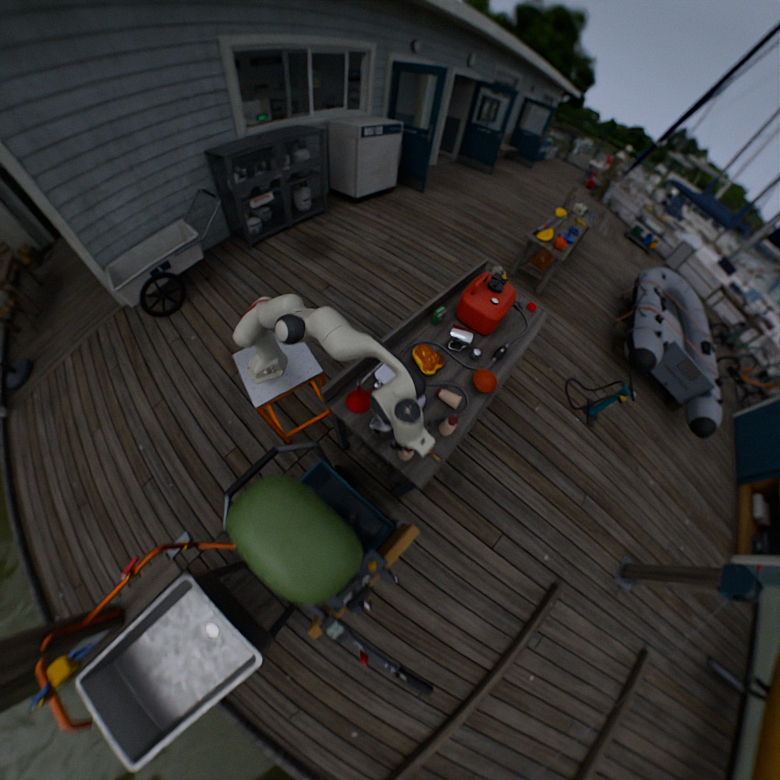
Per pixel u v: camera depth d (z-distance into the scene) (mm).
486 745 901
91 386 1797
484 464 1896
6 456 1270
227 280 2514
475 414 1184
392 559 778
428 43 2186
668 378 1978
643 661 1084
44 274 2518
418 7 1645
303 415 1936
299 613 1323
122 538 1309
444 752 882
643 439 2122
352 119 2567
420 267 2817
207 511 1537
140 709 493
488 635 1326
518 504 1774
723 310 4029
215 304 2348
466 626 1358
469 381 1259
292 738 871
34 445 1418
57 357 1872
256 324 994
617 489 1863
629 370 2528
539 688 1106
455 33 2198
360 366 1168
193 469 1651
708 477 1970
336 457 1825
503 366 1321
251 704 954
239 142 1901
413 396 780
